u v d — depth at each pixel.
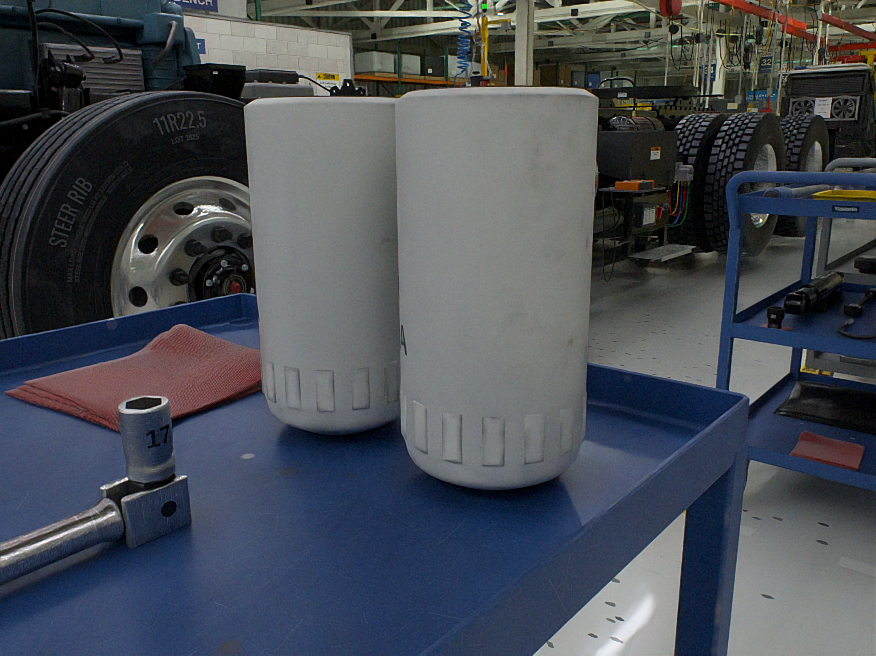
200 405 0.563
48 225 1.769
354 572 0.356
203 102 2.033
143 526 0.380
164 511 0.388
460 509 0.414
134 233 1.974
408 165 0.388
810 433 2.180
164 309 0.764
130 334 0.740
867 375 2.763
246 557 0.369
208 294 2.045
